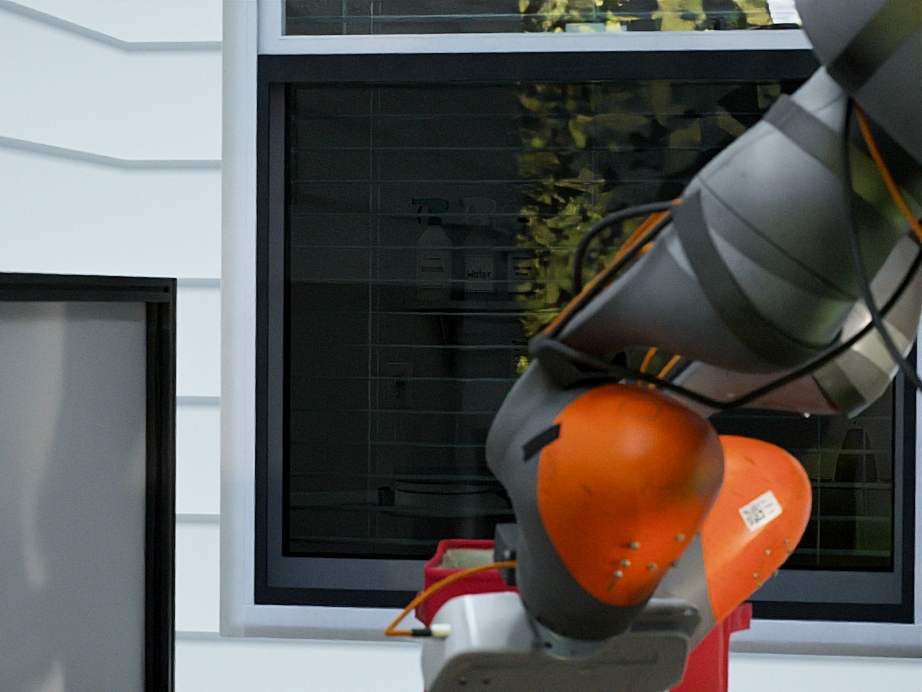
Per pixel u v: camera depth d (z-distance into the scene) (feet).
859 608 9.502
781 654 9.591
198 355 9.973
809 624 9.518
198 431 9.979
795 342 5.084
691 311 5.079
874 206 5.023
